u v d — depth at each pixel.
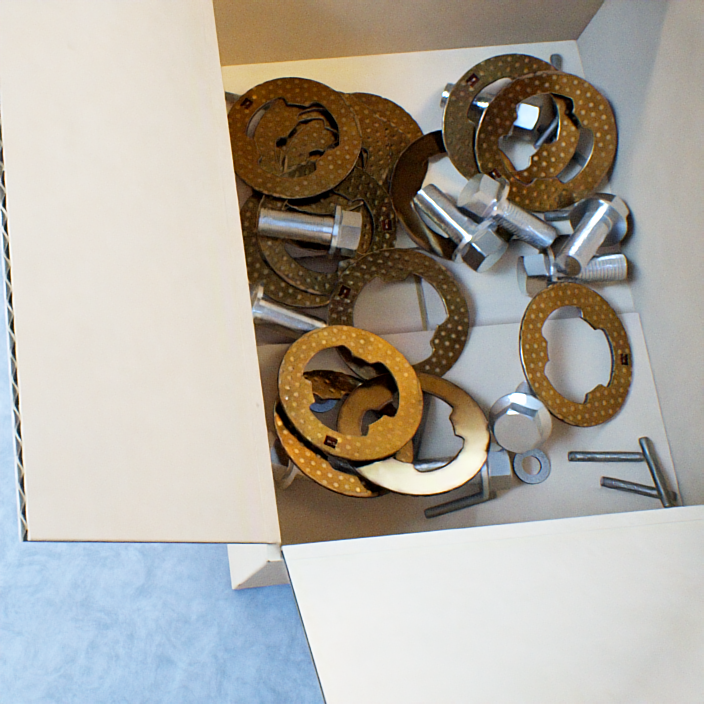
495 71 0.658
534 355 0.613
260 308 0.627
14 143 0.401
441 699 0.379
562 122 0.661
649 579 0.425
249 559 0.518
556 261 0.630
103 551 0.617
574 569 0.432
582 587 0.423
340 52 0.690
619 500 0.622
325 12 0.645
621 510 0.620
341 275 0.641
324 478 0.584
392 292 0.659
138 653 0.602
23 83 0.413
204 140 0.484
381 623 0.412
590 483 0.624
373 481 0.587
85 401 0.392
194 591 0.612
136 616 0.608
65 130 0.422
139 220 0.439
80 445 0.385
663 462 0.629
